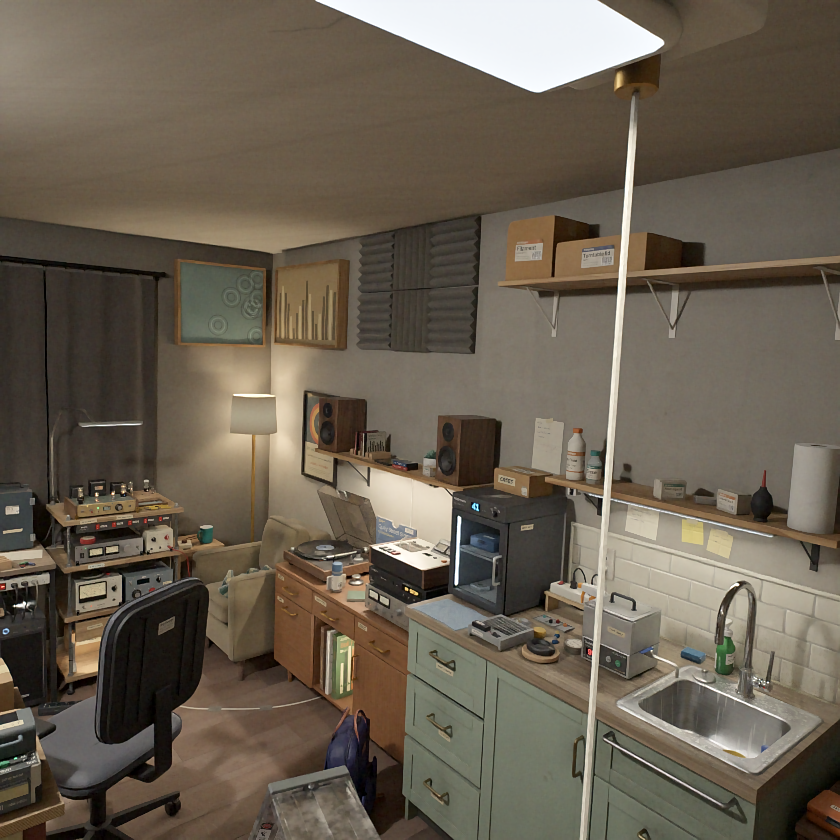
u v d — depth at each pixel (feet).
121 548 11.554
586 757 0.786
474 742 7.444
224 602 11.995
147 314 13.050
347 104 5.476
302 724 10.662
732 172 6.836
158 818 8.445
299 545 11.838
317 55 4.580
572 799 6.418
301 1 3.873
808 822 5.306
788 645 6.558
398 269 11.072
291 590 11.375
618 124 5.686
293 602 11.349
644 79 0.687
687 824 5.479
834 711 6.138
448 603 8.361
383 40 4.317
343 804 5.221
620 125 5.708
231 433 14.525
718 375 7.021
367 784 8.184
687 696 6.608
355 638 9.872
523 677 6.747
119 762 7.128
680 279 6.952
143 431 13.223
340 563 10.562
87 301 12.271
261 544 13.412
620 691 6.338
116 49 4.620
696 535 7.269
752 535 6.806
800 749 5.507
